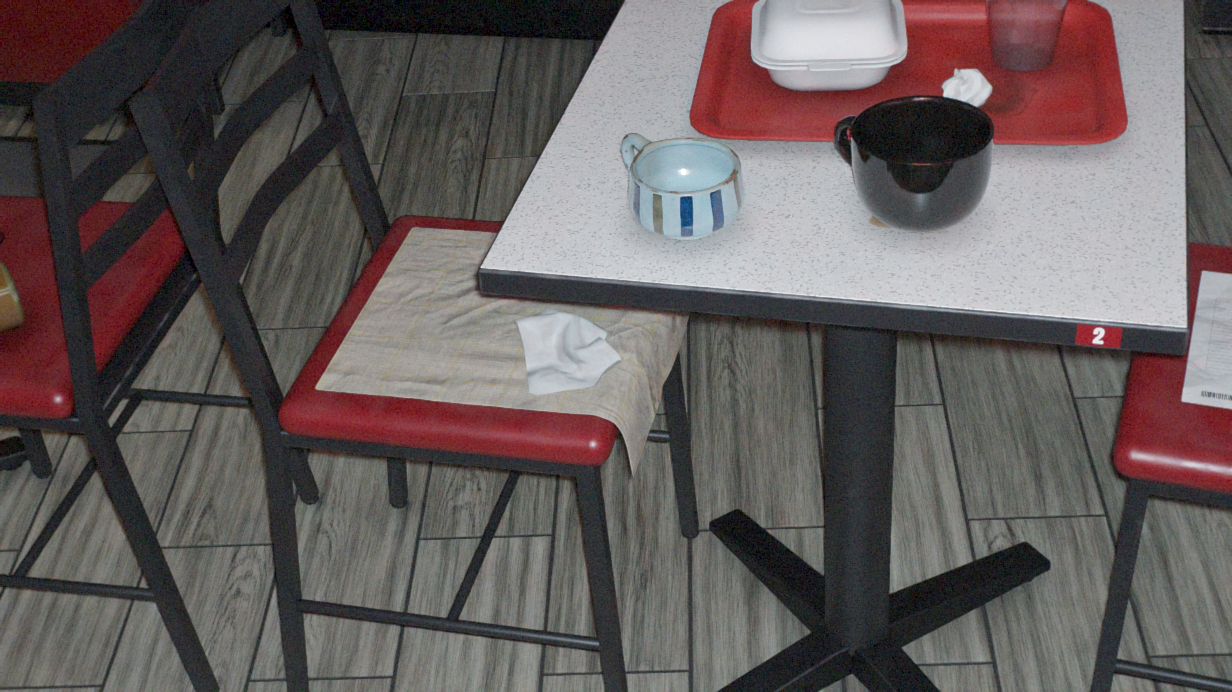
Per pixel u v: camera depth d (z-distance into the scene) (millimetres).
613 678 1986
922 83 1758
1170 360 1819
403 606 2287
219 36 1850
